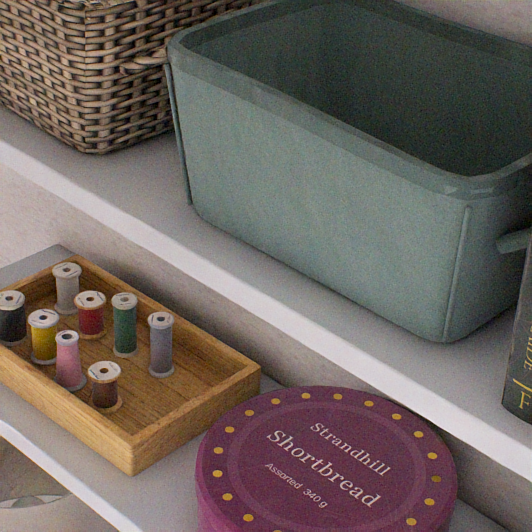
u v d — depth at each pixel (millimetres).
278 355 1154
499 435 687
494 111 843
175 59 789
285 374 1157
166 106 935
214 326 1208
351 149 707
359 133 705
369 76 903
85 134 907
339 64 914
